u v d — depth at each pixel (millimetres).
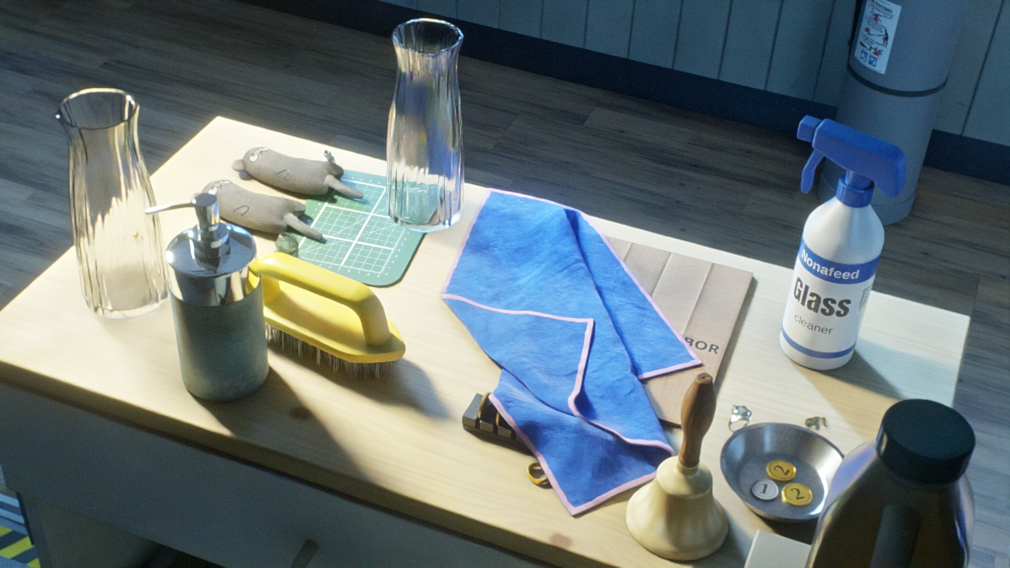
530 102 3314
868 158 1116
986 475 2396
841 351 1225
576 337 1238
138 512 1256
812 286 1187
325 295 1175
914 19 2666
